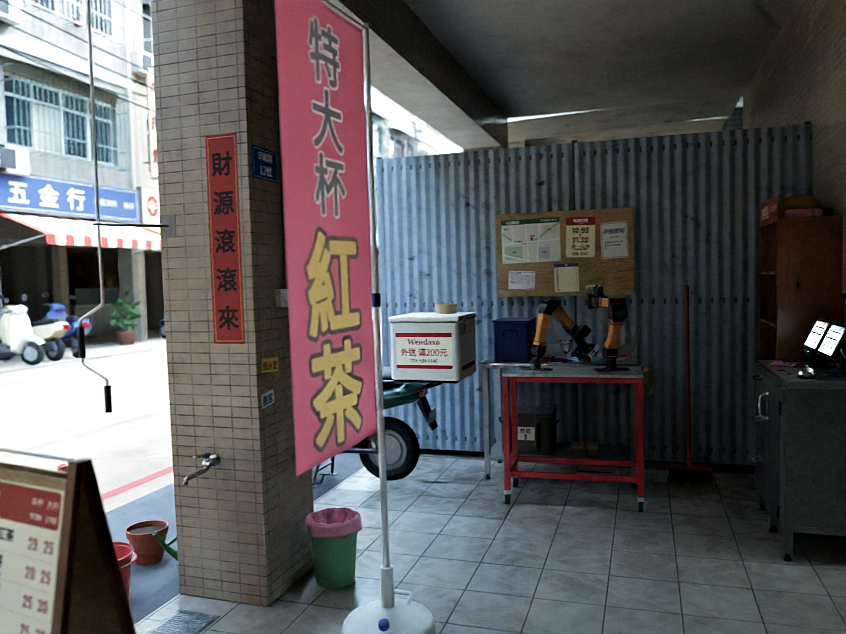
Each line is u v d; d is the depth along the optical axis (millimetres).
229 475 2853
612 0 4619
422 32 4924
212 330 2830
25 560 1790
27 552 1790
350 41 2262
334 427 2160
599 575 3061
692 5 4728
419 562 3264
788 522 3119
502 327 4521
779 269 3784
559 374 3918
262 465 2811
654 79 6546
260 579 2841
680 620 2635
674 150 4574
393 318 4177
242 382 2802
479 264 5042
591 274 4737
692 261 4576
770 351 4091
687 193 4568
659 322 4668
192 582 2951
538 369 4088
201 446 2887
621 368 4017
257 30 2791
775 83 5472
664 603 2777
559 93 6985
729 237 4494
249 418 2803
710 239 4543
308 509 3193
